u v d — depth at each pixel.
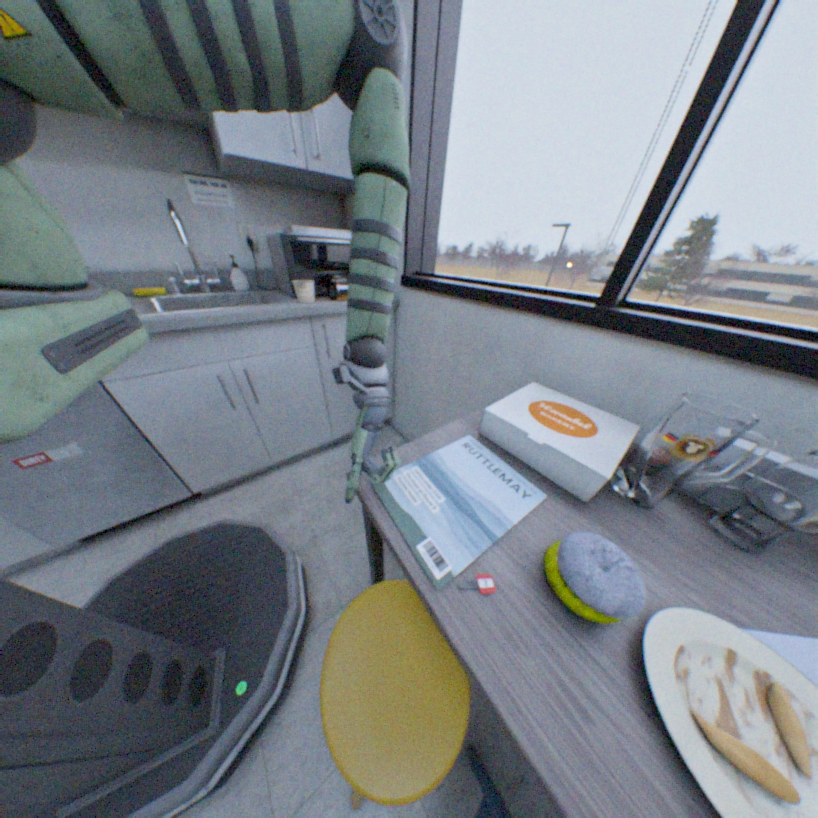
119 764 0.344
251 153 0.812
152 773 0.401
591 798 0.175
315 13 0.202
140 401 0.791
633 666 0.240
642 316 0.480
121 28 0.165
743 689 0.222
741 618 0.275
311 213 1.252
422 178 0.904
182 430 0.914
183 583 0.653
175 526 1.033
